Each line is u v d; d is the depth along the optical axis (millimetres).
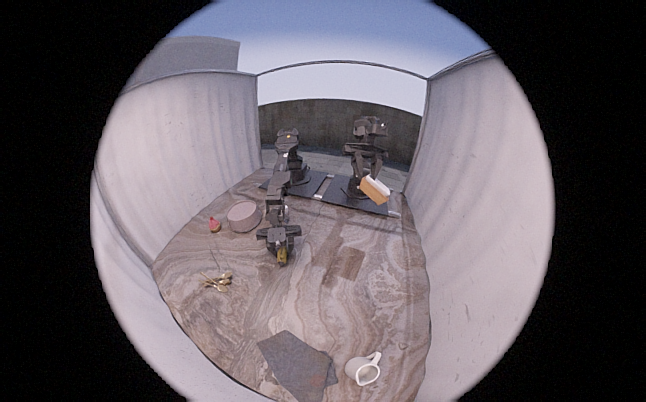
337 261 470
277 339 238
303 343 229
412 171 779
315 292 374
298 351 209
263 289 362
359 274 428
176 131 329
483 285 117
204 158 581
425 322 250
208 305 264
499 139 91
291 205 721
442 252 348
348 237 564
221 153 693
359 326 284
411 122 3815
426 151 588
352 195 764
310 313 318
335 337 260
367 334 261
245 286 358
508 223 86
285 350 212
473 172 233
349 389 117
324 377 141
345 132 5060
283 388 113
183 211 503
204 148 556
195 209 591
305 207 713
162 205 354
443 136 399
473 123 187
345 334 266
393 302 335
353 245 530
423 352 164
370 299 353
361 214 689
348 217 666
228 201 723
